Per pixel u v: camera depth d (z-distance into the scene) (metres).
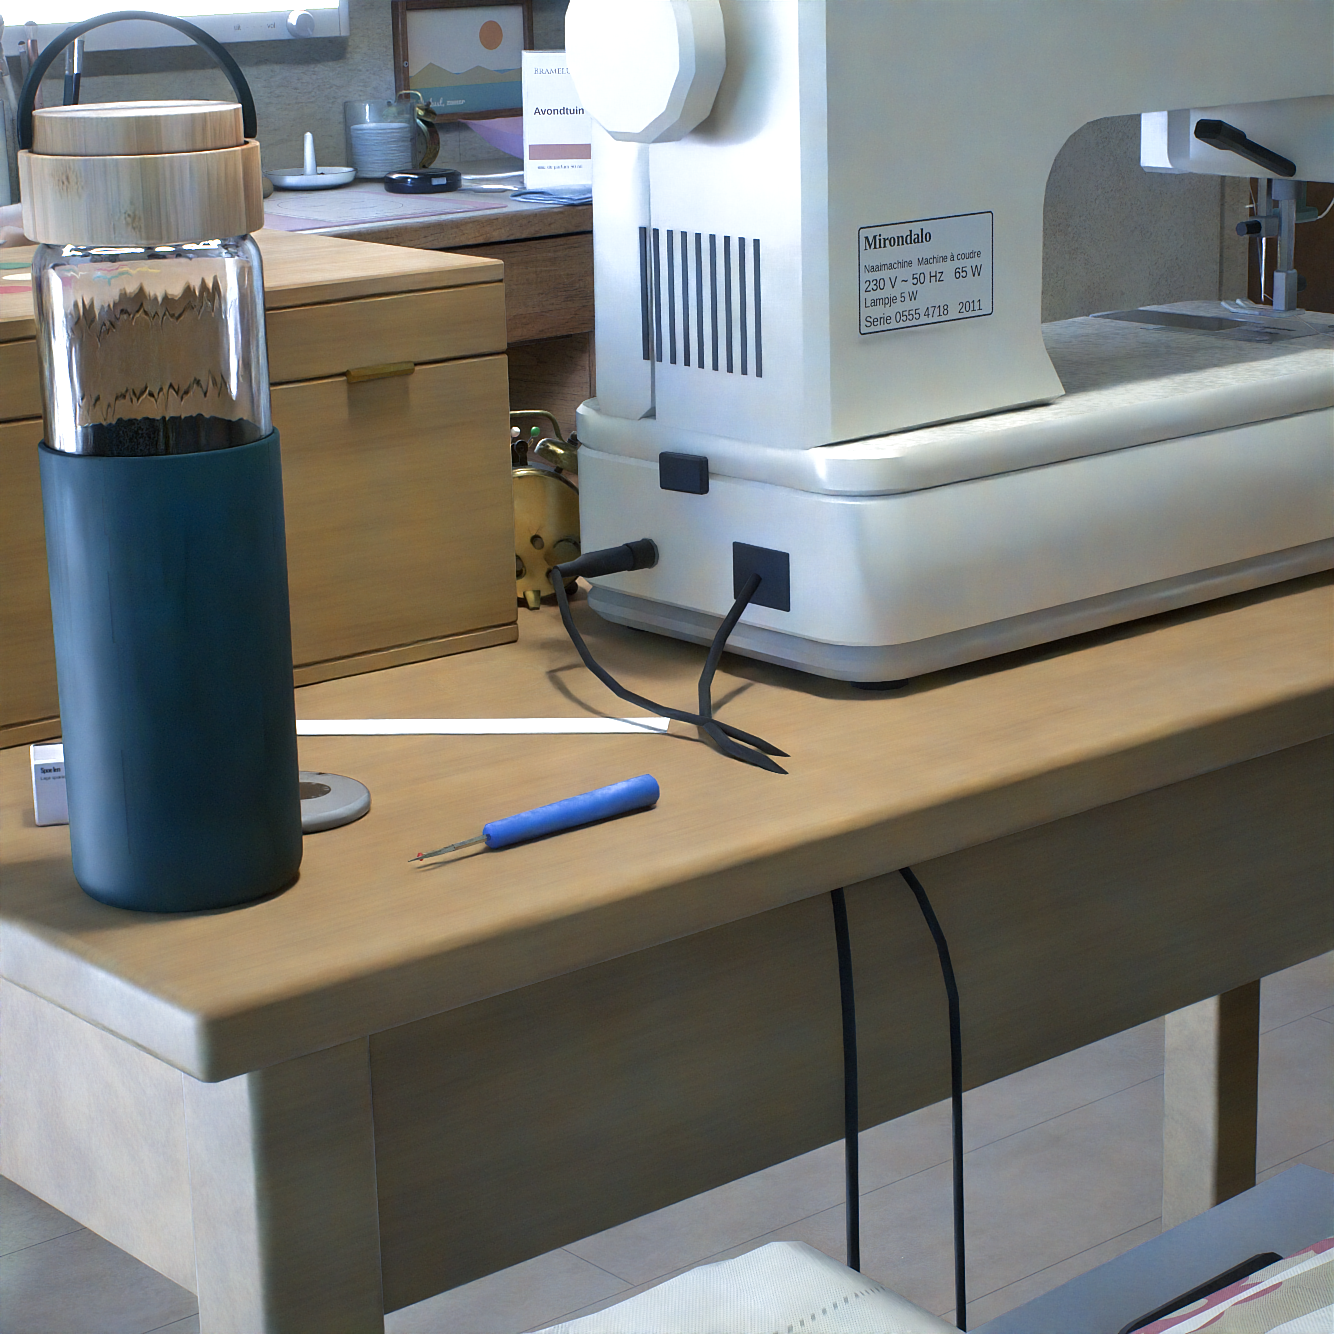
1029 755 1.020
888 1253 2.331
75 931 0.872
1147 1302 1.553
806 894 0.951
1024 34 1.107
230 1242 0.881
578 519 1.247
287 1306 0.876
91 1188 0.972
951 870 1.045
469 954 0.865
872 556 1.078
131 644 0.860
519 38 3.126
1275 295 1.316
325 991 0.834
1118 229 3.553
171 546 0.853
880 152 1.070
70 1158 0.979
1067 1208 2.401
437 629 1.168
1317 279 4.089
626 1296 2.272
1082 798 1.030
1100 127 3.499
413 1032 0.902
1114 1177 2.456
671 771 1.013
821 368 1.073
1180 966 1.138
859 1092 1.034
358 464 1.132
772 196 1.069
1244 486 1.201
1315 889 1.185
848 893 1.014
